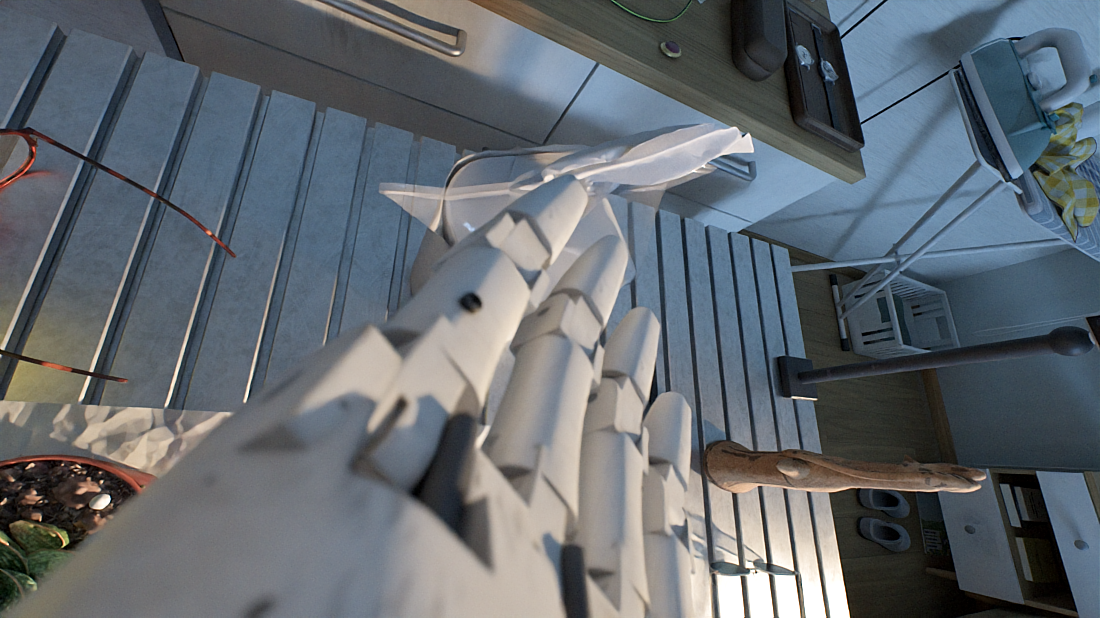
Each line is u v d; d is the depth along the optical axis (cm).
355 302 37.8
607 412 7.9
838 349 188.9
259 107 39.8
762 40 56.3
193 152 35.3
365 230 39.9
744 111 58.5
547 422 5.5
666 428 9.8
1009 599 148.7
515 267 6.4
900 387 202.8
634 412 8.8
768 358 60.3
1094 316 36.1
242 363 32.9
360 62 54.7
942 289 214.3
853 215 160.3
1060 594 155.3
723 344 56.8
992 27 89.9
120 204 32.3
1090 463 162.5
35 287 29.4
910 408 201.7
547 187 8.8
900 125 116.9
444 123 64.4
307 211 38.1
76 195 31.9
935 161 130.0
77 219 30.9
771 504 52.9
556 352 6.8
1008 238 171.1
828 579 53.8
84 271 30.3
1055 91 104.3
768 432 56.1
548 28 47.5
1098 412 162.9
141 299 31.3
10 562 18.8
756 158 68.8
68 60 33.3
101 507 21.3
